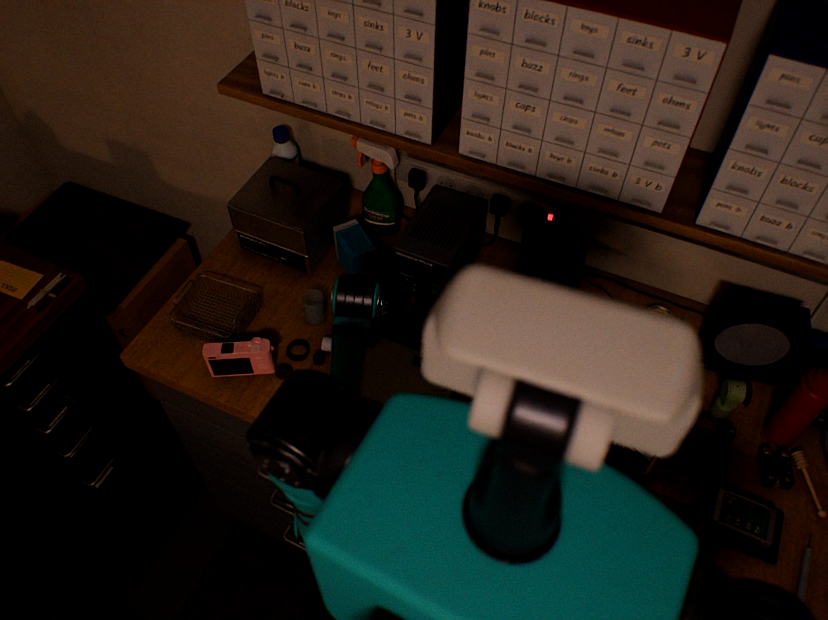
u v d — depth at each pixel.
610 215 1.082
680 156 0.954
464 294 0.419
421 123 1.116
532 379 0.395
